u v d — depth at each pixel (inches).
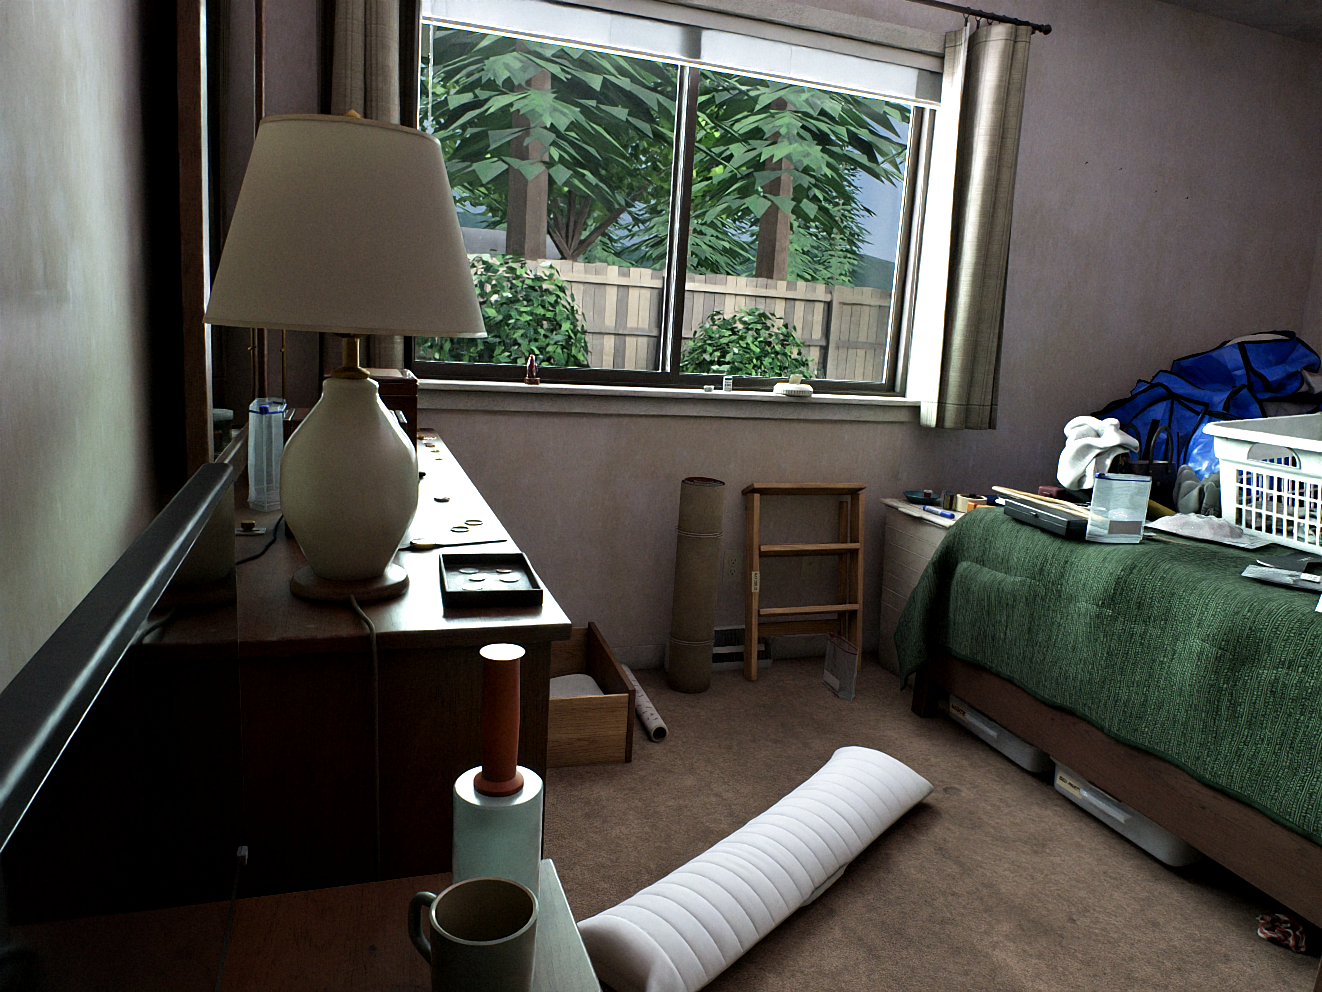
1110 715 80.71
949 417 117.93
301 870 38.26
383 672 37.76
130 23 40.77
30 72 27.86
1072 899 73.71
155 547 17.78
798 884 69.12
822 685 116.53
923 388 121.07
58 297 31.08
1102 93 124.85
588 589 113.83
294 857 38.04
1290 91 136.42
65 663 11.97
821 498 122.52
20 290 27.36
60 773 10.49
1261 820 67.20
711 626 110.81
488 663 29.16
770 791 88.72
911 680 117.59
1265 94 134.84
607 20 101.99
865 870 76.34
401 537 41.54
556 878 33.40
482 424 105.30
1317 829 62.71
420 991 27.27
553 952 29.42
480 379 107.53
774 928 66.14
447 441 104.34
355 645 36.59
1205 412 110.60
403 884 32.41
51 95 29.95
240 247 35.40
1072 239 127.97
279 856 37.81
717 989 61.31
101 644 12.79
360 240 34.92
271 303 34.38
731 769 92.71
